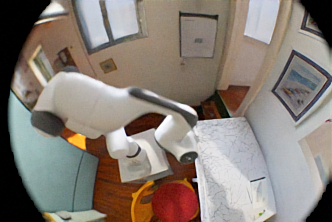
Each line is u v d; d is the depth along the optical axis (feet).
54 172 1.248
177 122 0.944
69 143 2.289
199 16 2.236
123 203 2.726
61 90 0.296
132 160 1.924
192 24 2.500
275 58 1.222
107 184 3.206
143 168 2.001
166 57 3.889
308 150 0.690
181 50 3.347
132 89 0.627
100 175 3.446
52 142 1.508
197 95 5.843
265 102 1.852
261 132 2.029
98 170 3.602
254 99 2.279
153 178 3.237
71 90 0.340
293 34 0.544
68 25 1.437
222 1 1.793
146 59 3.872
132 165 2.027
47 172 0.973
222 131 2.287
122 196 2.941
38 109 0.234
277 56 1.163
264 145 1.871
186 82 5.058
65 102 0.324
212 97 5.171
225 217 1.006
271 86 1.530
